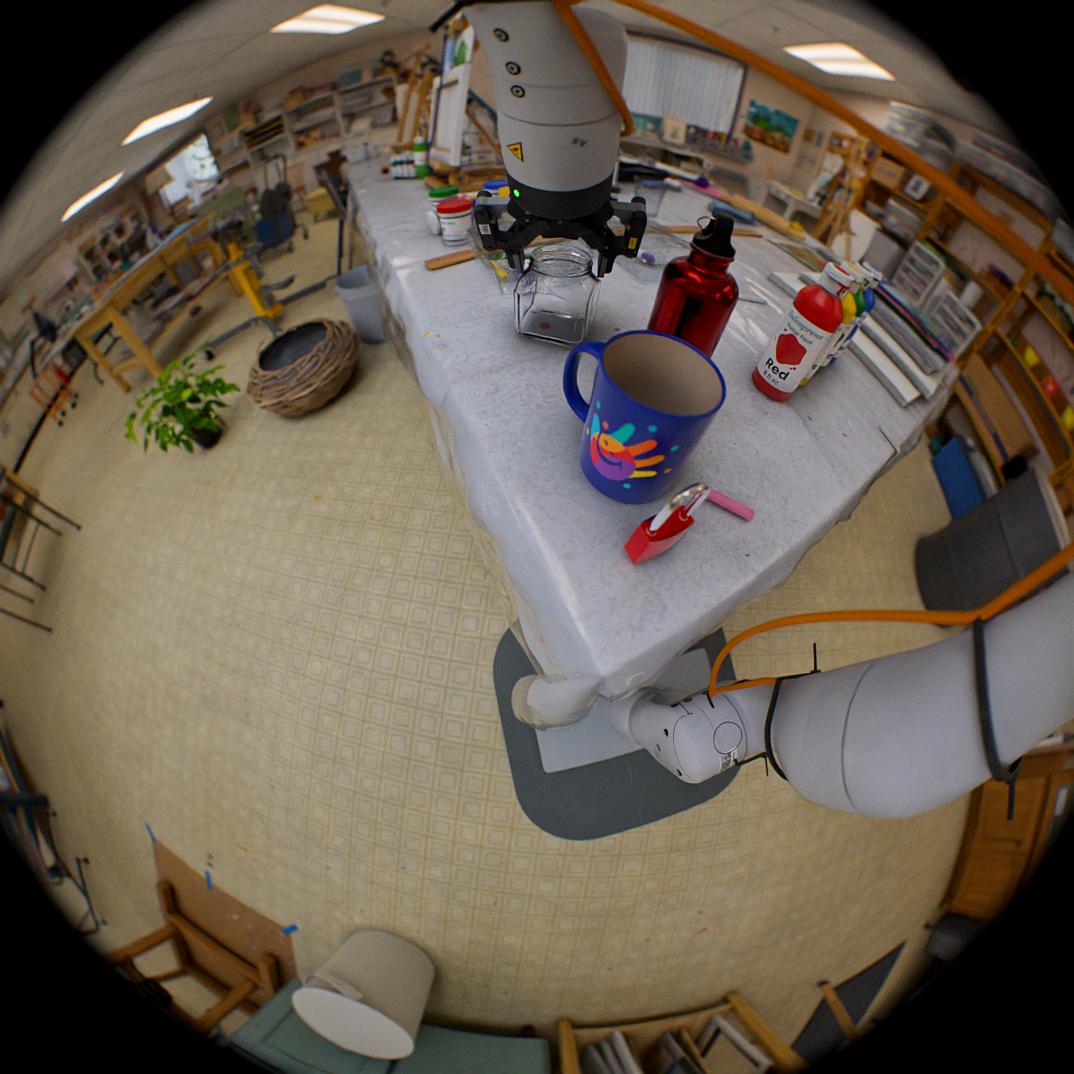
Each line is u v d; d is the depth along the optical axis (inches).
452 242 18.56
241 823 22.68
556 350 13.44
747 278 18.72
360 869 22.72
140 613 32.99
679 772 10.37
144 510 41.21
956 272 31.04
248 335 63.05
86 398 63.96
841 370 14.57
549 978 16.39
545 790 19.53
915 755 2.50
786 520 10.13
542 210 7.07
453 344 13.59
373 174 39.77
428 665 33.93
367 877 22.32
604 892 22.65
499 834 26.10
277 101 64.28
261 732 28.77
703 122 85.18
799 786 4.85
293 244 94.43
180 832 19.12
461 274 16.71
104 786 17.30
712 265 7.49
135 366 50.53
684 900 21.25
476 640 35.28
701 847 24.45
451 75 15.17
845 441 11.99
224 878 17.61
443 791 28.03
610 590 9.14
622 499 10.07
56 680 22.42
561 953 18.50
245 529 40.21
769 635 35.12
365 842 24.47
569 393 10.58
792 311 9.64
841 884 17.54
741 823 25.28
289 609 35.74
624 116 4.05
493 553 39.62
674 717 11.23
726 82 60.54
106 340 90.88
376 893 21.41
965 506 38.88
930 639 32.47
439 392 13.20
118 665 28.42
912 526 41.88
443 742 30.41
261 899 17.56
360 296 47.14
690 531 9.92
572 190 6.18
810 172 77.91
